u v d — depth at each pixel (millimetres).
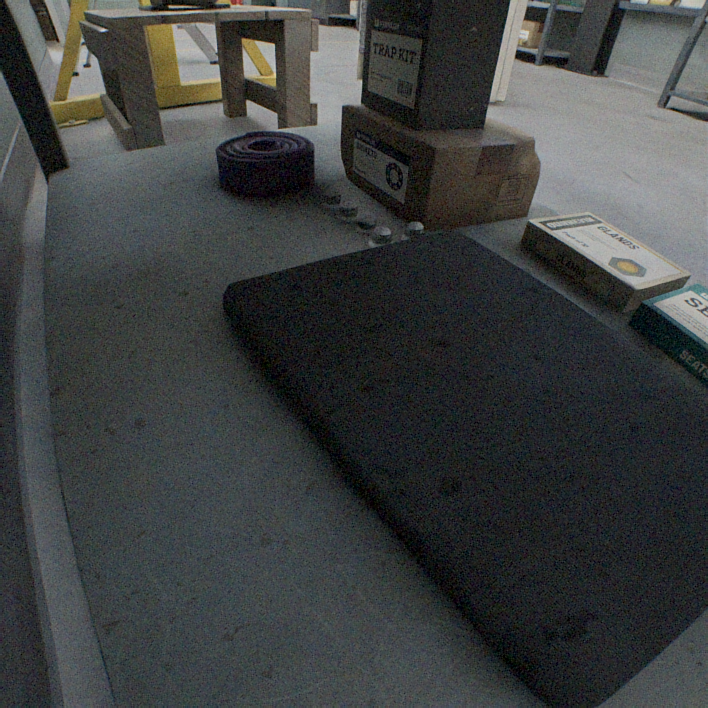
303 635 221
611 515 248
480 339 355
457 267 430
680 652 214
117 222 538
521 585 217
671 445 287
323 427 296
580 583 217
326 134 817
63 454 294
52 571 349
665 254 825
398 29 440
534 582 219
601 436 291
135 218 546
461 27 406
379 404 303
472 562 227
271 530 267
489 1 392
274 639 219
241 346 383
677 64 1917
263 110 1426
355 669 209
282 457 307
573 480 266
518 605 210
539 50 2760
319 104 1506
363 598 239
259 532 266
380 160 549
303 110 1018
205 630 219
